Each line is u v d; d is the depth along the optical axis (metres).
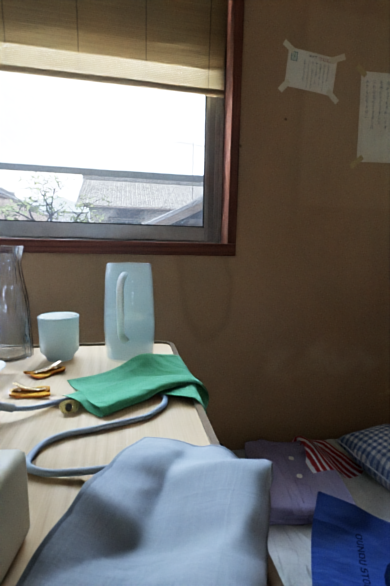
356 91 1.031
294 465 0.866
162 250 0.965
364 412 1.212
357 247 1.110
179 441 0.375
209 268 1.019
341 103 1.027
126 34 0.903
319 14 0.975
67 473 0.315
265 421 1.135
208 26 0.935
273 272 1.063
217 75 0.971
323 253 1.088
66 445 0.371
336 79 1.013
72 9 0.867
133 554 0.238
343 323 1.141
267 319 1.082
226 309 1.049
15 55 0.864
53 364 0.580
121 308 0.572
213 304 1.038
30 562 0.221
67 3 0.861
